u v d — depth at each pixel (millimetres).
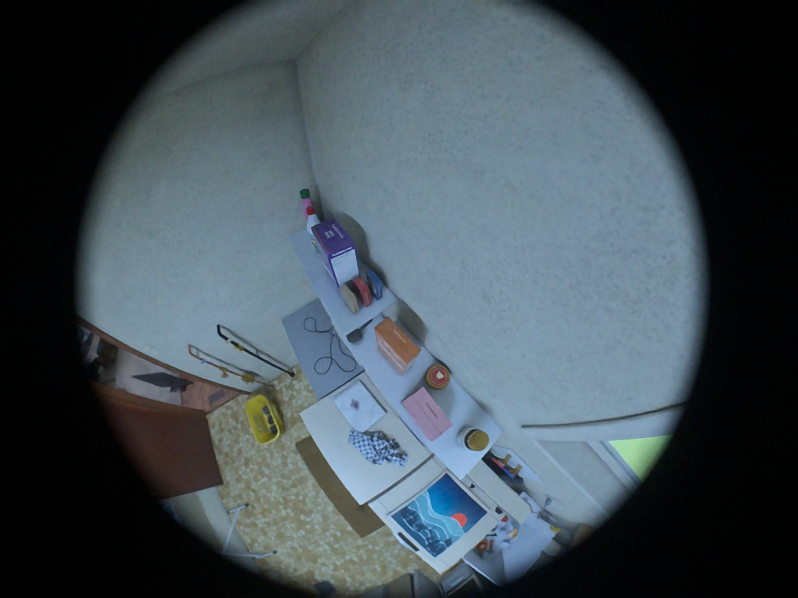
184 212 466
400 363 535
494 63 103
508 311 297
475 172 223
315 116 490
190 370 869
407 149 297
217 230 635
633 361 109
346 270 597
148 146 207
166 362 672
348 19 148
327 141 522
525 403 344
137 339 455
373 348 710
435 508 548
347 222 748
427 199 332
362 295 617
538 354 268
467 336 443
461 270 356
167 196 371
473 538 393
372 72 225
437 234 362
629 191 76
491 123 160
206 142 377
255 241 825
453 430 508
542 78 81
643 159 50
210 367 1018
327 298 689
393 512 541
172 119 223
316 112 469
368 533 789
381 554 629
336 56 244
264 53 238
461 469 413
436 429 460
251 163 571
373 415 912
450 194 283
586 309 166
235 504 719
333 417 906
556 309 210
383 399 995
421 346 718
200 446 917
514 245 233
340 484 1126
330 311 653
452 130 208
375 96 263
